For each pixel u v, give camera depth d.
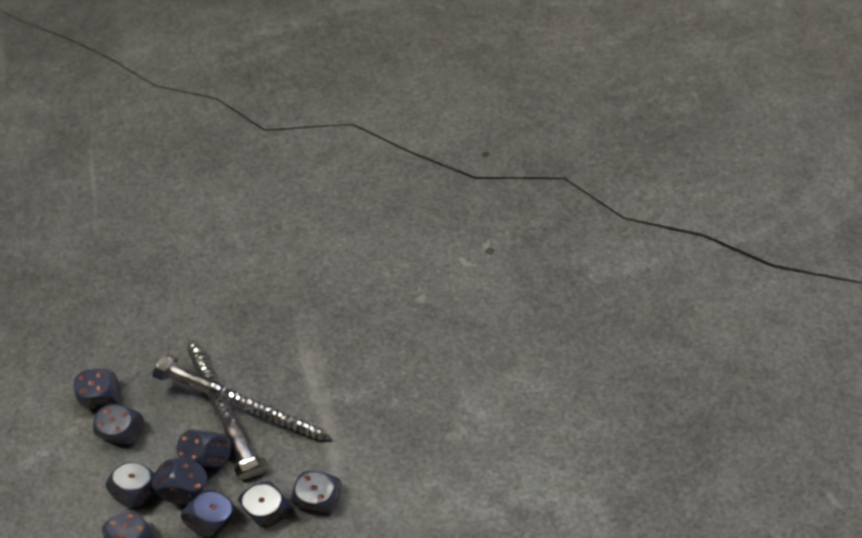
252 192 0.520
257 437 0.450
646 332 0.471
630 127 0.535
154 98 0.557
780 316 0.473
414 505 0.431
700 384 0.457
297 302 0.485
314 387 0.462
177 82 0.562
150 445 0.449
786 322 0.472
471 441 0.446
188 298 0.488
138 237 0.508
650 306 0.478
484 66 0.561
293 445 0.447
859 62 0.556
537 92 0.549
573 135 0.533
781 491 0.428
